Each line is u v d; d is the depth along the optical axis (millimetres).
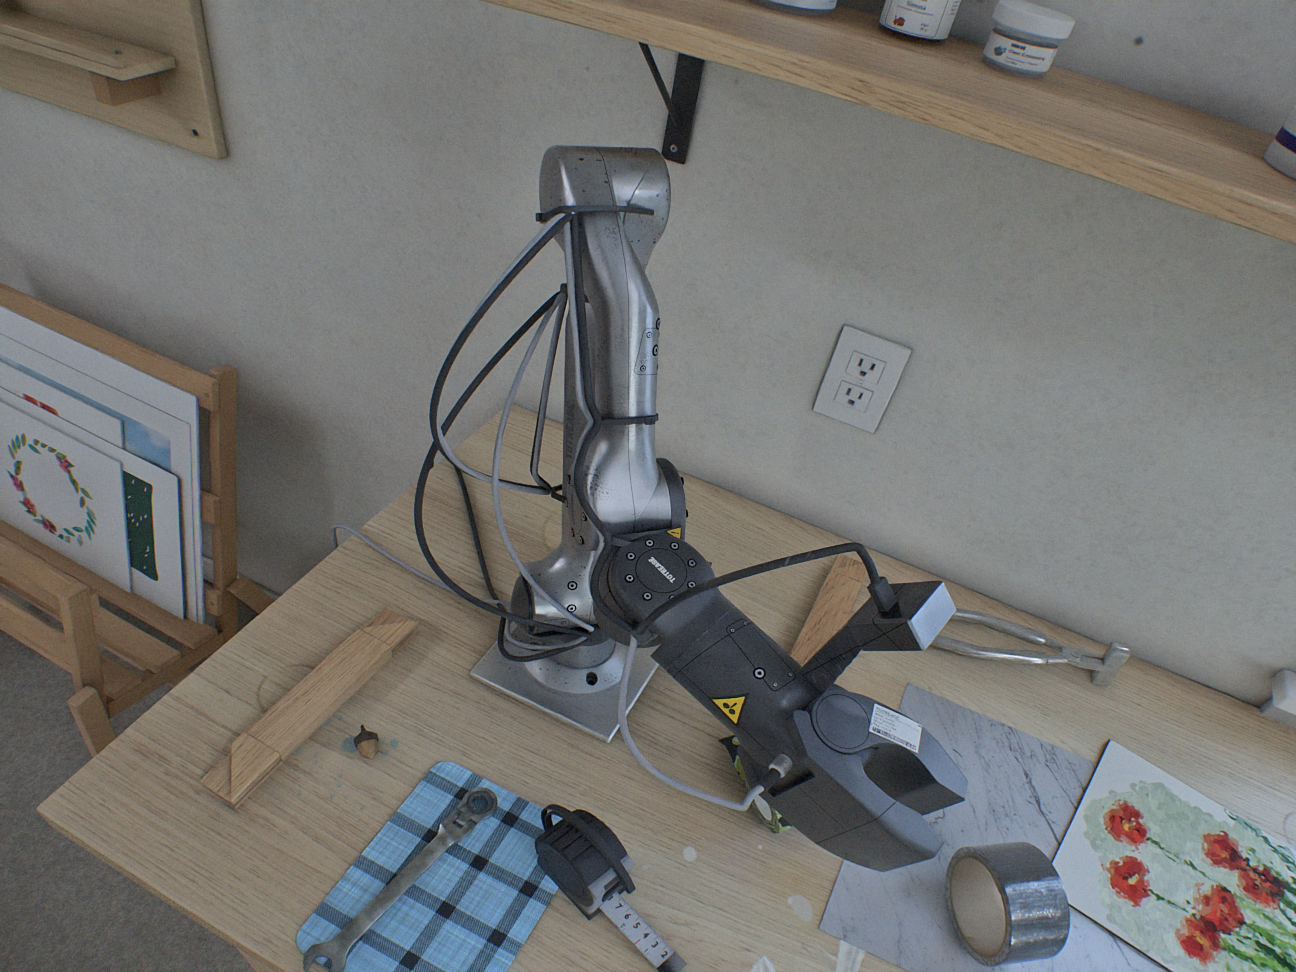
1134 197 645
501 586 862
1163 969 664
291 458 1403
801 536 987
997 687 864
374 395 1202
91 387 1217
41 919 1302
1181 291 674
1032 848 642
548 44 765
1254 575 805
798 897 670
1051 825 751
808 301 826
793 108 713
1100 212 663
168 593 1352
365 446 1290
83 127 1103
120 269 1273
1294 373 675
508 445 1026
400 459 1273
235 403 1182
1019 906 597
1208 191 456
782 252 804
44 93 1066
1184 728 860
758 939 641
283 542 1606
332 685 726
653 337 534
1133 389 743
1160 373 724
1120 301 700
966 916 667
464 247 962
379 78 863
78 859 1382
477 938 607
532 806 691
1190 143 506
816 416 908
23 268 1395
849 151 717
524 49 778
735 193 785
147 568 1346
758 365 898
